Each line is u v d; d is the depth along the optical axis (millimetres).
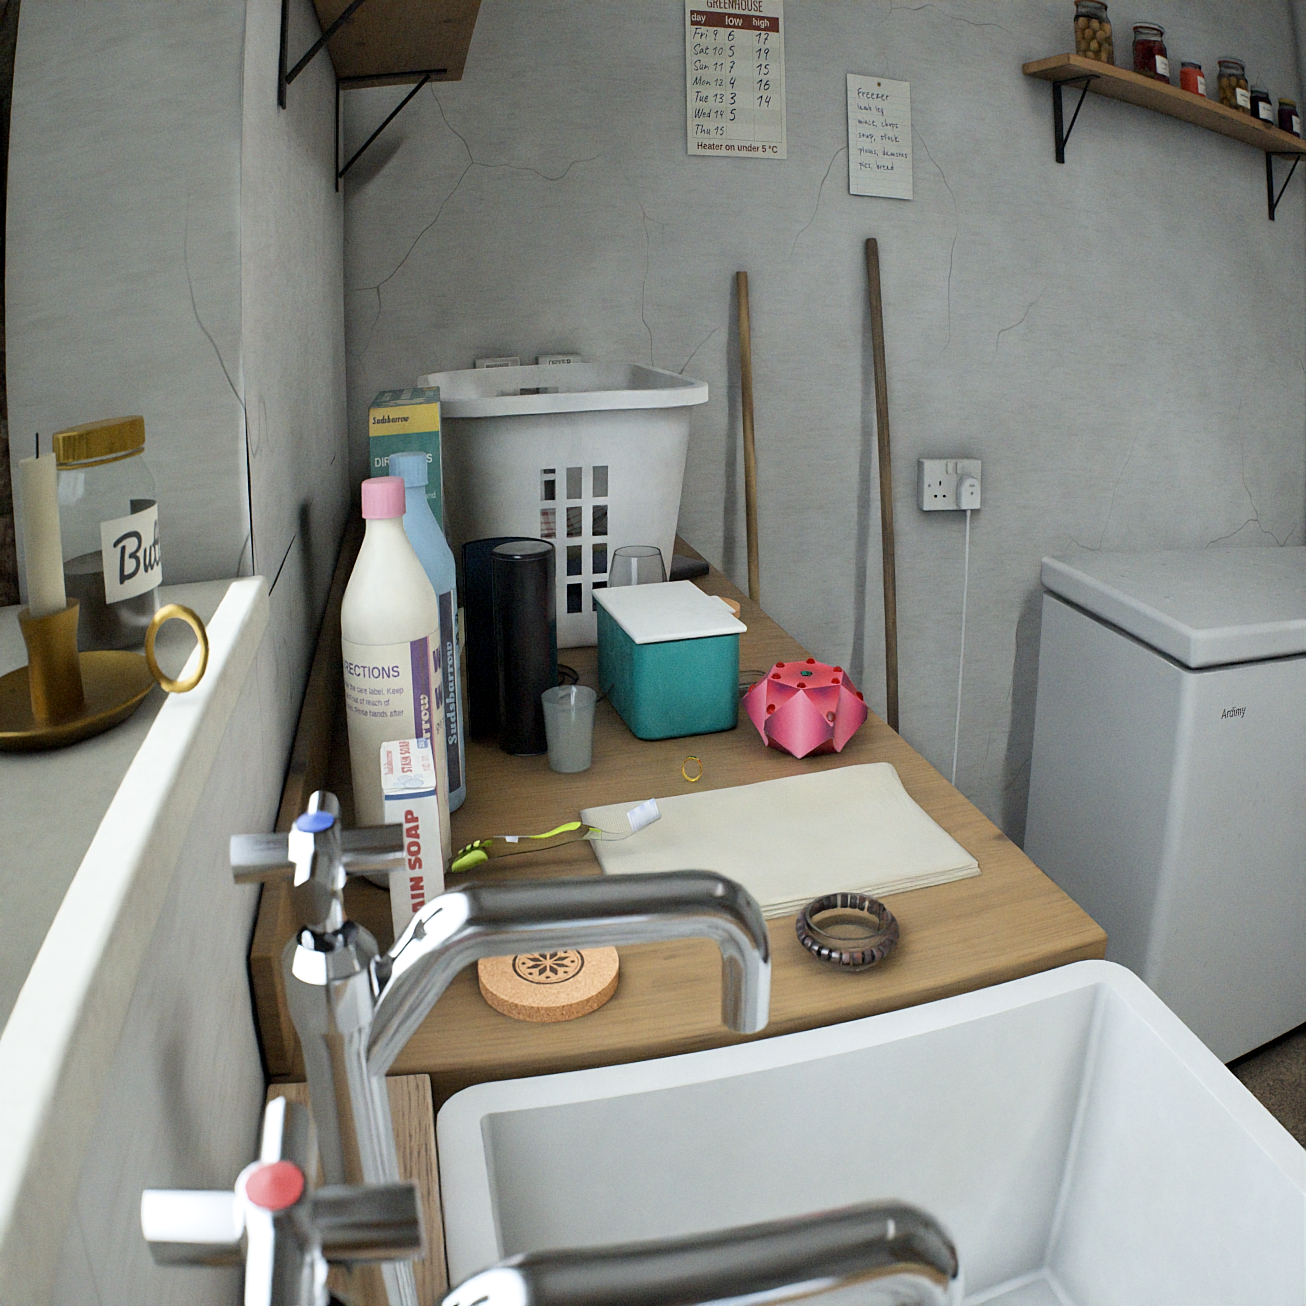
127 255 684
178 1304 357
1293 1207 490
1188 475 2413
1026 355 2243
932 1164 722
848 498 2220
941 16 2036
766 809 963
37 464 458
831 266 2106
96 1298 267
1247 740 1801
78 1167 247
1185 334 2326
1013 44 2082
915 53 2044
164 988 413
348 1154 400
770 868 871
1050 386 2272
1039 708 2273
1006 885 840
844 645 2290
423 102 1868
